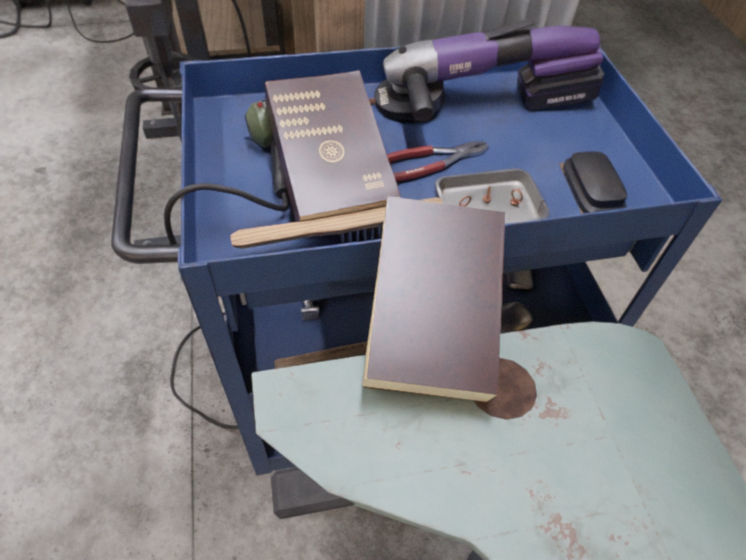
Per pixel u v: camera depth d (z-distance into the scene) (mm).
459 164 907
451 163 907
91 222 1841
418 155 906
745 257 1854
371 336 616
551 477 599
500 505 580
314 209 759
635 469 609
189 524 1295
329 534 1293
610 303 1720
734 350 1634
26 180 1947
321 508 578
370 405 641
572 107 1010
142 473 1360
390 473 596
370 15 1139
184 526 1292
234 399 950
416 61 909
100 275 1713
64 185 1939
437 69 918
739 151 2185
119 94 2258
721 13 2776
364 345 1068
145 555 1252
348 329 1117
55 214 1856
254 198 767
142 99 902
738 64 2562
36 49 2428
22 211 1859
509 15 1263
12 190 1915
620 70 2496
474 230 668
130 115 861
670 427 658
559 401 653
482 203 853
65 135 2096
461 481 593
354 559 1263
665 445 637
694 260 1838
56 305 1642
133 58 2414
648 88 2420
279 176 827
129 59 2408
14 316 1614
